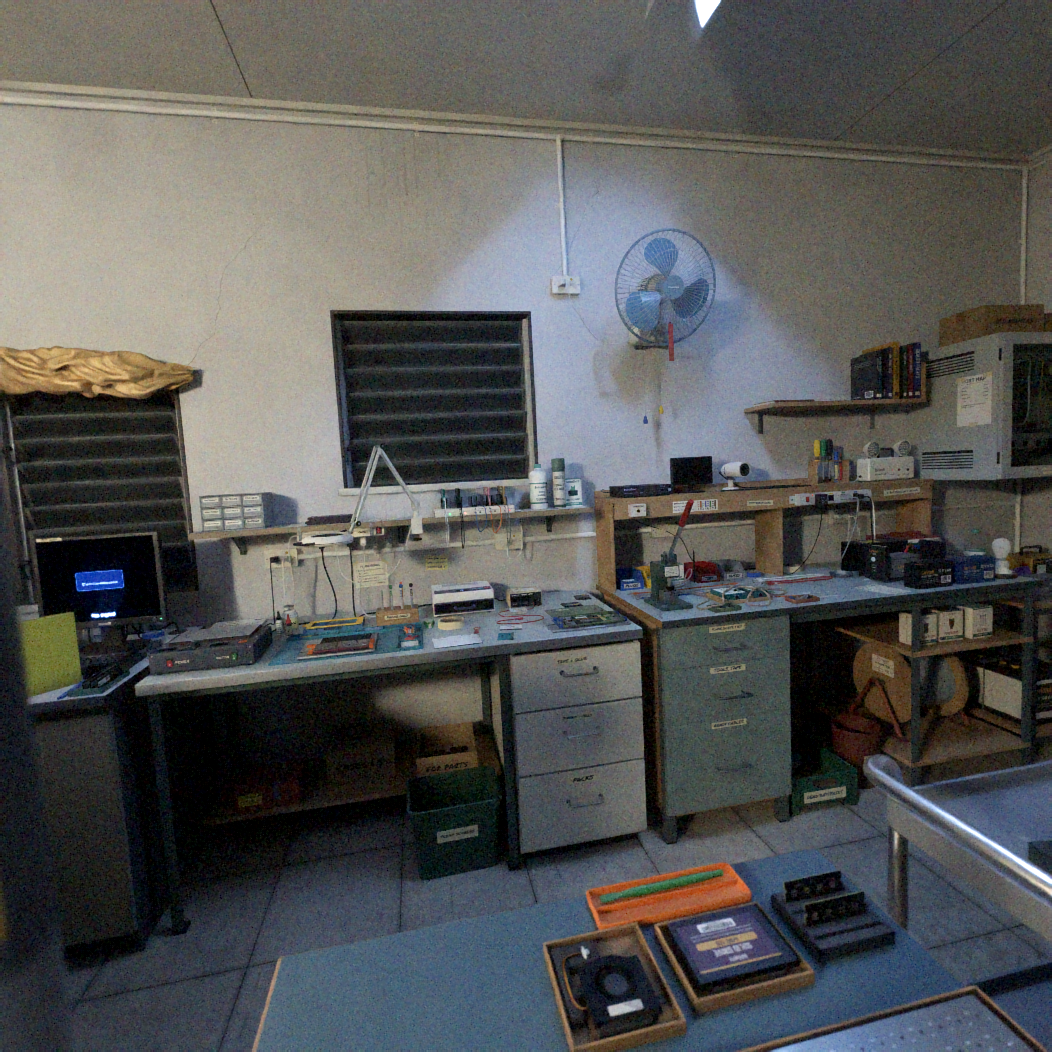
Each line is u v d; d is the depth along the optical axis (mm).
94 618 1834
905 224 2640
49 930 126
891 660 2316
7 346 1965
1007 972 841
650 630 1915
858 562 2434
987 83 2178
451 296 2252
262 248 2103
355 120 2117
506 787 1784
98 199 1987
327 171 2129
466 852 1800
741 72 2044
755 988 499
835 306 2598
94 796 1481
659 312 2257
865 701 2469
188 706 1962
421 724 2353
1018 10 1822
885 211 2614
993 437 2322
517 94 2099
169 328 2061
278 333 2135
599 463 2426
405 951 570
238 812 1901
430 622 2021
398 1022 496
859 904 572
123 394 1986
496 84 2039
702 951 530
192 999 1410
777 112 2290
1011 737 2219
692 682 1851
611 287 2380
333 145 2126
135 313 2036
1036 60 2062
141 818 1599
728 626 1862
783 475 2607
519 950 564
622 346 2409
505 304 2297
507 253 2284
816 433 2626
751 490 2336
